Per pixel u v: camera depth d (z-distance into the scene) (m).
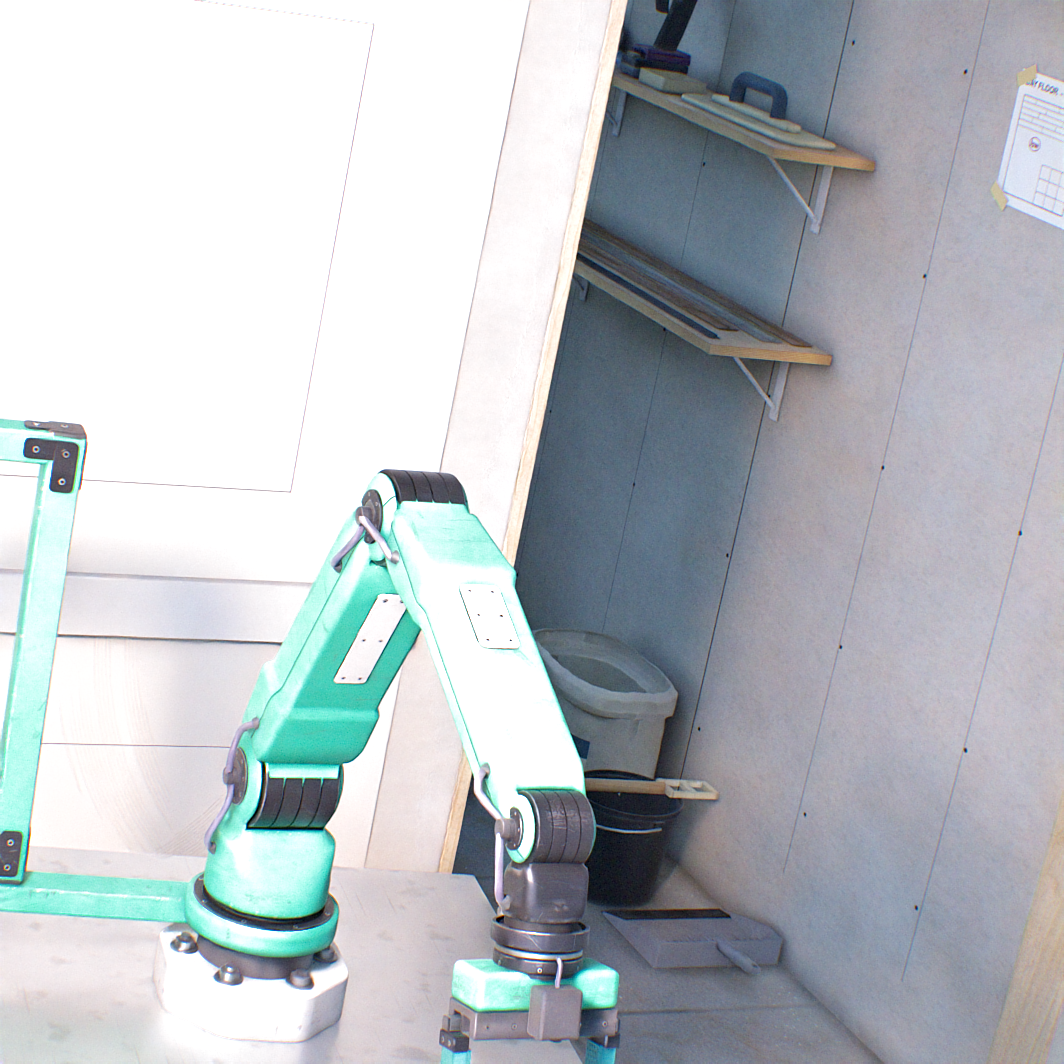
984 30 4.256
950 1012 4.215
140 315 2.891
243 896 2.350
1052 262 4.074
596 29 2.994
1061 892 3.792
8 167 2.776
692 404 5.048
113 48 2.777
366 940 2.597
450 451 3.102
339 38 2.874
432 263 3.009
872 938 4.424
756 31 4.896
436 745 3.230
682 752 5.019
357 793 3.205
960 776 4.227
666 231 5.168
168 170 2.848
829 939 4.540
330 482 3.051
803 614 4.667
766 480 4.798
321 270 2.958
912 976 4.315
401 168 2.954
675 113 4.740
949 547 4.286
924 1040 4.274
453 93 2.948
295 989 2.369
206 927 2.359
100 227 2.839
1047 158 4.092
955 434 4.285
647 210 5.239
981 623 4.198
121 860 2.660
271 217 2.913
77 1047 2.284
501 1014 1.879
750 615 4.825
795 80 4.768
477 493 3.135
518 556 5.676
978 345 4.239
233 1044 2.345
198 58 2.818
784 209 4.783
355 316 2.993
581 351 5.462
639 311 4.742
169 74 2.811
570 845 1.885
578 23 2.983
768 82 4.625
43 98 2.766
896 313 4.451
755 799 4.778
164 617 3.007
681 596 5.051
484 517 3.150
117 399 2.913
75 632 2.969
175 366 2.927
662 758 5.086
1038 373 4.095
